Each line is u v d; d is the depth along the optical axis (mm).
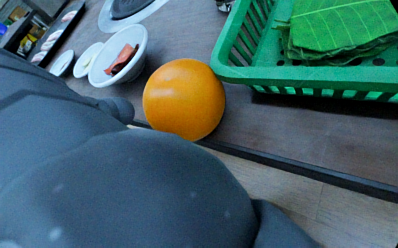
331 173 124
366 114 128
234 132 171
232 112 181
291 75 108
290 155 140
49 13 4696
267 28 196
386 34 121
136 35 299
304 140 140
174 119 136
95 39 469
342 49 127
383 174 111
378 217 589
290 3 202
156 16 356
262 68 120
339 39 130
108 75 278
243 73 126
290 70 110
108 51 318
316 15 147
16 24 1837
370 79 88
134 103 267
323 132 136
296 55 157
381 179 110
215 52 148
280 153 144
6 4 4301
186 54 257
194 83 132
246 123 169
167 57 277
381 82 86
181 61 144
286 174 769
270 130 156
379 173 112
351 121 130
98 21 517
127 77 262
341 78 95
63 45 593
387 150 114
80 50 489
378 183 110
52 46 577
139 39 298
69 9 720
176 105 132
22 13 4333
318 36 139
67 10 732
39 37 4706
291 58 159
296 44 145
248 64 181
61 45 605
